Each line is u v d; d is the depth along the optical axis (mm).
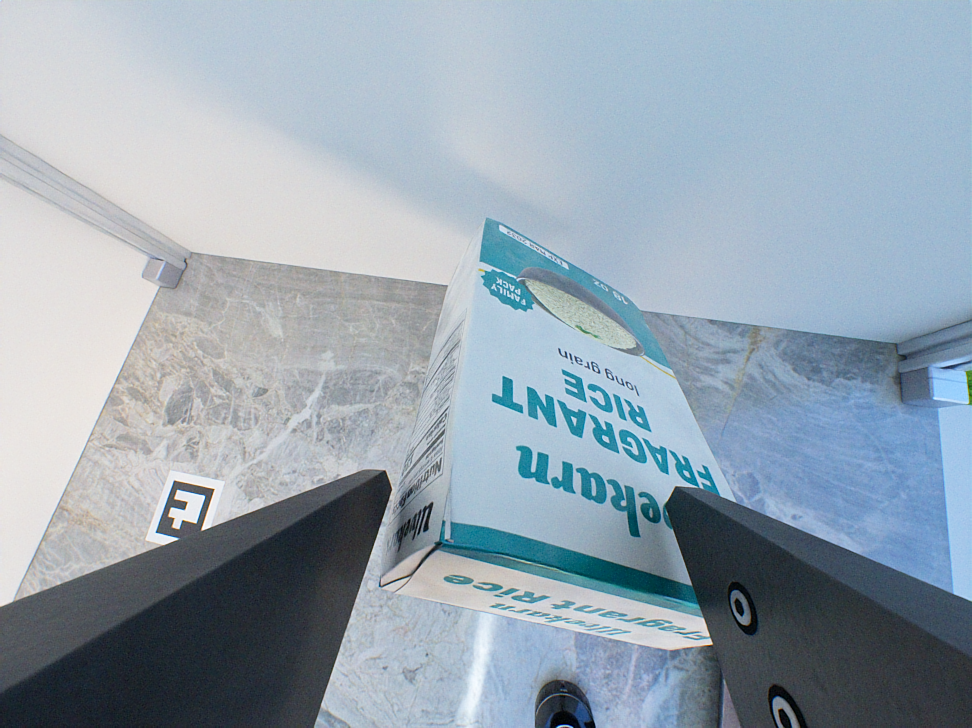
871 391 330
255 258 476
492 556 68
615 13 144
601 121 189
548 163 223
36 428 400
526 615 101
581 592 81
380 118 218
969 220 198
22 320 375
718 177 206
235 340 454
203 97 232
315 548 66
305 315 448
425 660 328
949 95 146
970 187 181
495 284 139
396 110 210
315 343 435
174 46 201
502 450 85
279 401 421
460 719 312
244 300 469
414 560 76
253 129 249
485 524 71
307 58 191
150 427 439
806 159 185
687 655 299
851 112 160
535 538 73
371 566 357
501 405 94
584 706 283
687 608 84
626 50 156
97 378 447
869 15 129
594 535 82
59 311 402
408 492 94
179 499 408
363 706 325
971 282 242
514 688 312
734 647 66
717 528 73
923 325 300
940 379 301
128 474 427
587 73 168
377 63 185
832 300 294
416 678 325
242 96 224
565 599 87
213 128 257
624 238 276
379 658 334
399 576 85
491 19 155
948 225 204
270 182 305
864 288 272
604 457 102
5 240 355
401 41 172
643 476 105
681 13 140
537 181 239
